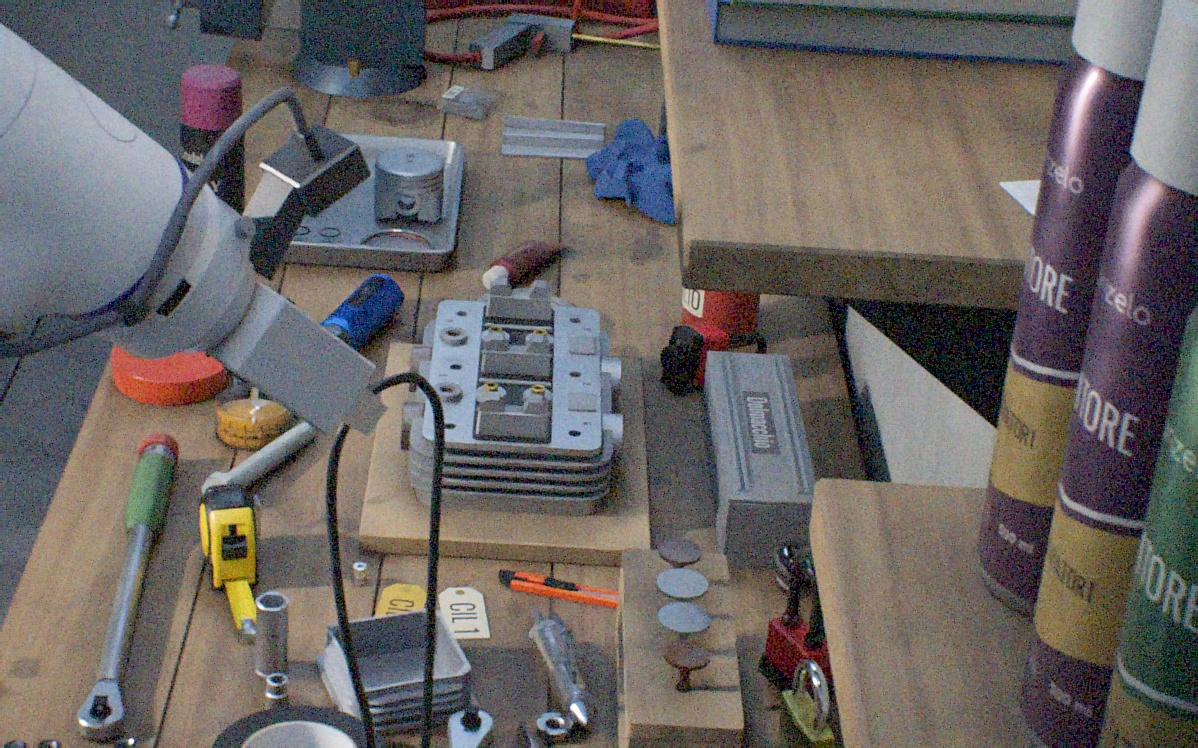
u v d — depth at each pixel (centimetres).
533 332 203.3
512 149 264.6
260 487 195.5
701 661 158.1
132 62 431.6
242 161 228.5
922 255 102.7
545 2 321.1
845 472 204.8
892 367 200.4
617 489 195.8
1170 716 57.8
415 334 222.8
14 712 165.9
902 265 102.7
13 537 349.5
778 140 113.5
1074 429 66.4
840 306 232.3
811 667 163.0
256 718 162.8
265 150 260.1
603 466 191.0
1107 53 68.6
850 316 227.1
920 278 103.0
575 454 188.0
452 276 234.6
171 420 204.5
